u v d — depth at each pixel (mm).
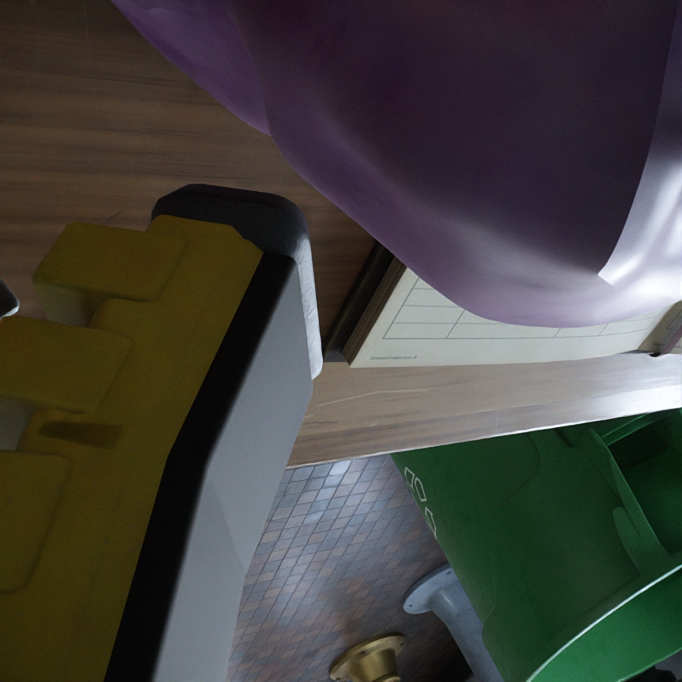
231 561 65
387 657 3273
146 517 54
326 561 2565
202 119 191
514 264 84
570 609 1234
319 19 95
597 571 1224
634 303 101
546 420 377
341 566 2637
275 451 73
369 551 2644
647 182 74
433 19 77
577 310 95
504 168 76
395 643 3308
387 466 2290
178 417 58
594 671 1649
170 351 61
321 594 2731
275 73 103
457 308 268
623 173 73
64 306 67
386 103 85
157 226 70
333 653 3182
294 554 2440
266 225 69
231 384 61
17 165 180
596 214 75
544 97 71
